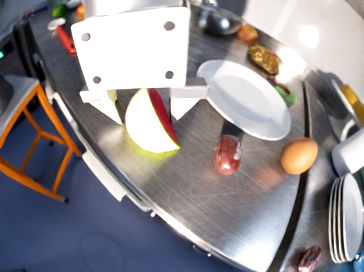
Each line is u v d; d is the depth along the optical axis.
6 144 0.692
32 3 0.463
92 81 0.086
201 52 0.281
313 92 0.408
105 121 0.143
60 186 0.765
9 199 0.498
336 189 0.138
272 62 0.315
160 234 0.801
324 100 0.427
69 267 0.473
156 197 0.116
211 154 0.153
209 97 0.173
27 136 0.833
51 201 0.683
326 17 0.243
